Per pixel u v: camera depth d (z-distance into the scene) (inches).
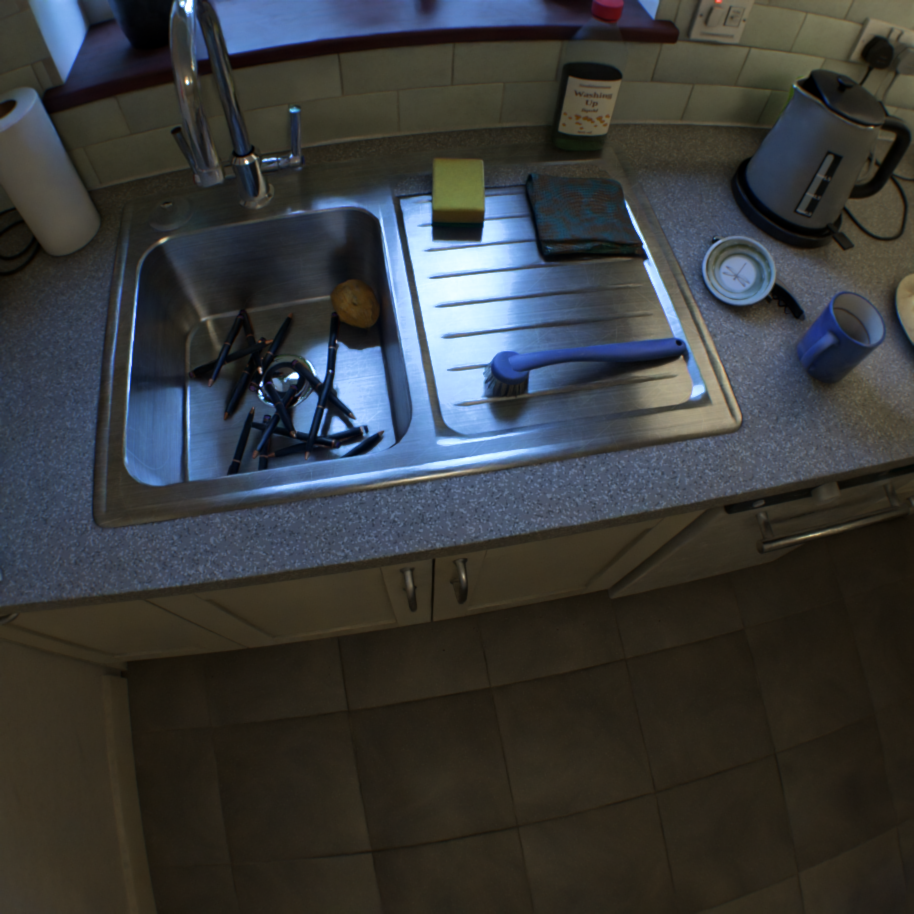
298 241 33.09
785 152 28.66
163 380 31.59
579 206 31.79
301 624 46.10
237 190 32.08
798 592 60.39
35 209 26.85
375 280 35.46
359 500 25.39
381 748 53.81
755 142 35.80
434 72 30.68
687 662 57.50
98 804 44.07
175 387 33.22
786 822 50.98
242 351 34.25
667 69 32.02
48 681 41.94
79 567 23.76
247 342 36.07
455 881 49.11
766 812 51.47
